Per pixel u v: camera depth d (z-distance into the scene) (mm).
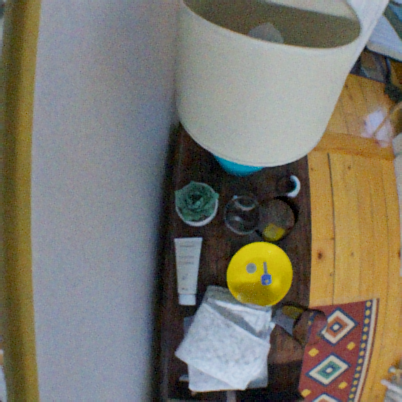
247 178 586
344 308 1241
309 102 236
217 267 533
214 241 549
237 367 411
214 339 437
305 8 281
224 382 429
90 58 206
